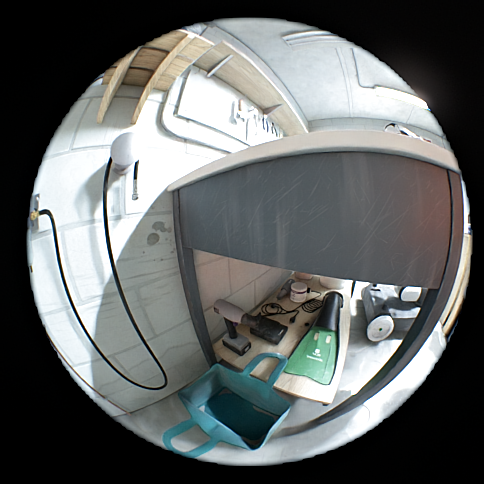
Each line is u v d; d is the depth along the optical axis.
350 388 0.308
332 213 0.155
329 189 0.151
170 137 0.342
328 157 0.142
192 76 0.282
